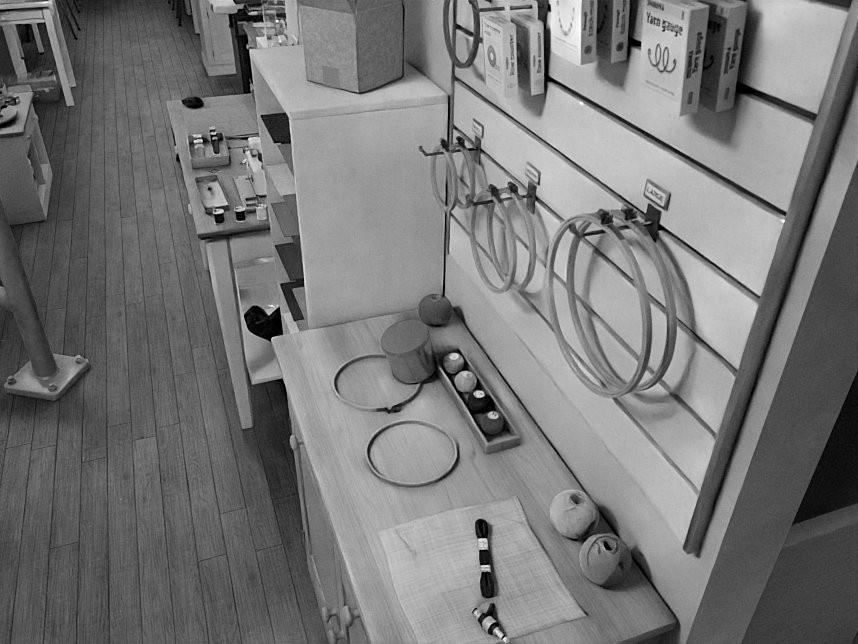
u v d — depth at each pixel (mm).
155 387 2805
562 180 1146
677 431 980
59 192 4265
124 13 8235
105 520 2270
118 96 5754
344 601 1446
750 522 961
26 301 2613
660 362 920
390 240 1700
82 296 3336
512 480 1316
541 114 1170
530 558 1176
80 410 2692
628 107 951
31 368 2844
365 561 1170
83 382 2826
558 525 1187
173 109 3053
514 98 1248
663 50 746
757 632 1306
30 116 4093
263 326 2699
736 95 770
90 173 4497
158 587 2073
